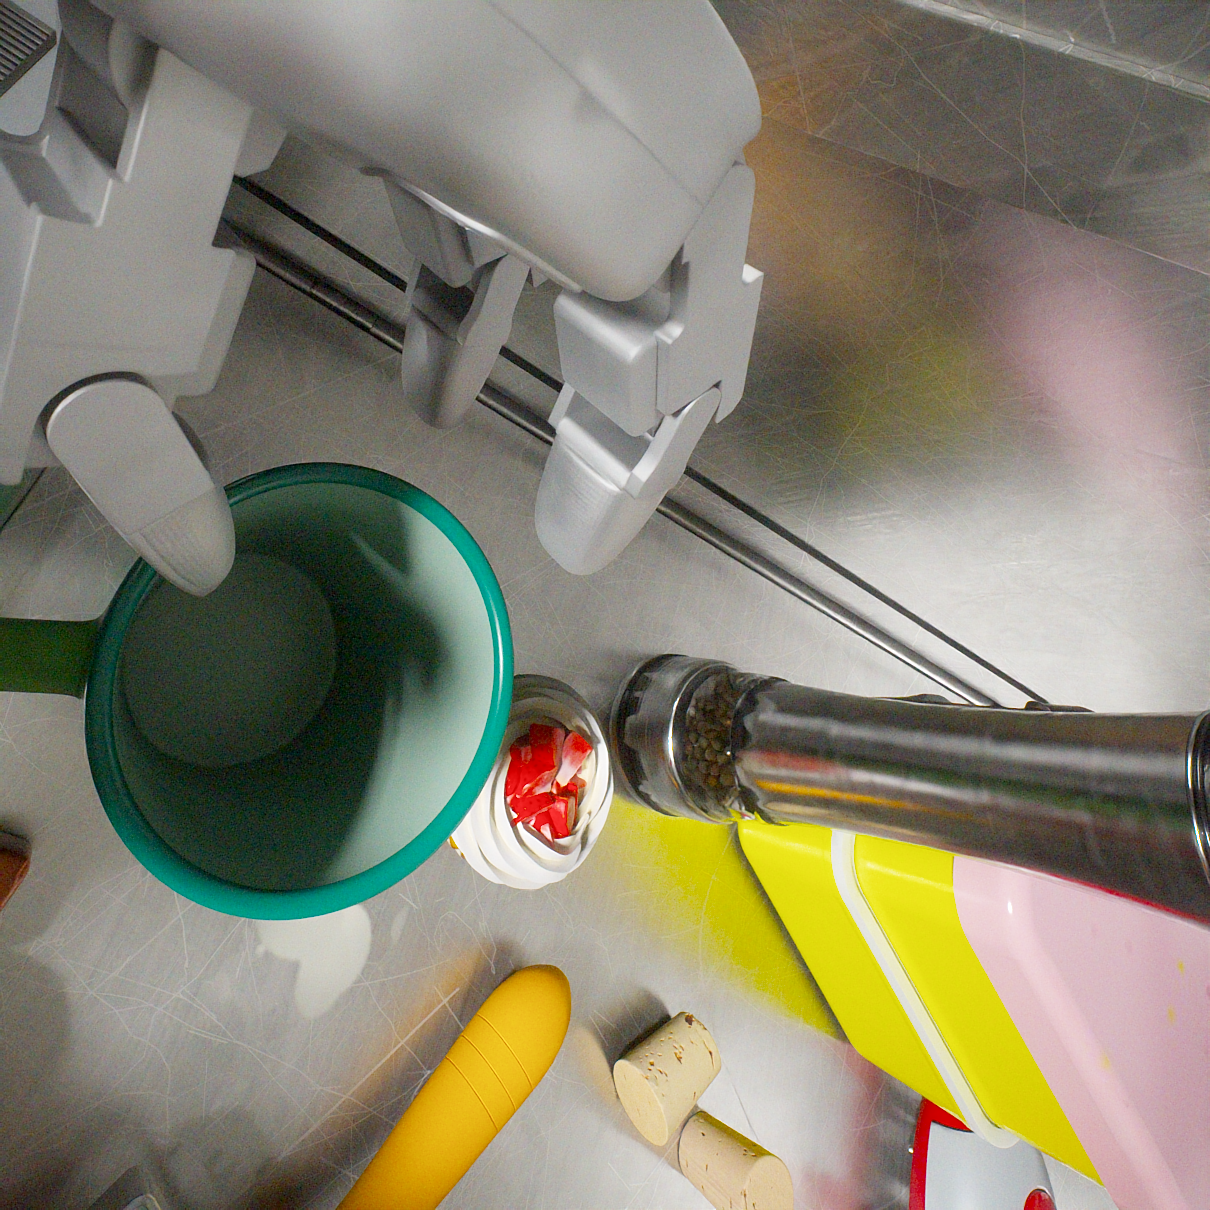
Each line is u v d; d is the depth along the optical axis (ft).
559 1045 0.769
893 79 0.469
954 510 0.888
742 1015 0.973
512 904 0.865
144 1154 0.646
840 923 0.907
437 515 0.563
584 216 0.264
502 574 0.979
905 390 0.735
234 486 0.494
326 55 0.205
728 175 0.309
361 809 0.568
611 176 0.258
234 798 0.640
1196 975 0.819
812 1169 0.961
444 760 0.557
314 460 0.895
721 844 1.031
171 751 0.729
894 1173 1.022
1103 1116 0.715
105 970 0.668
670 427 0.435
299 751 0.743
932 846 0.667
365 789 0.597
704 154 0.278
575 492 0.485
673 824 1.002
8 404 0.272
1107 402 0.655
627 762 0.953
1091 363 0.624
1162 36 0.411
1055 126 0.459
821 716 0.771
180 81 0.244
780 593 1.224
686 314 0.357
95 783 0.414
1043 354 0.634
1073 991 0.712
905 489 0.887
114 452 0.312
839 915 0.901
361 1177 0.683
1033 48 0.426
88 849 0.686
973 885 0.749
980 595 1.052
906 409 0.759
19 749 0.682
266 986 0.724
